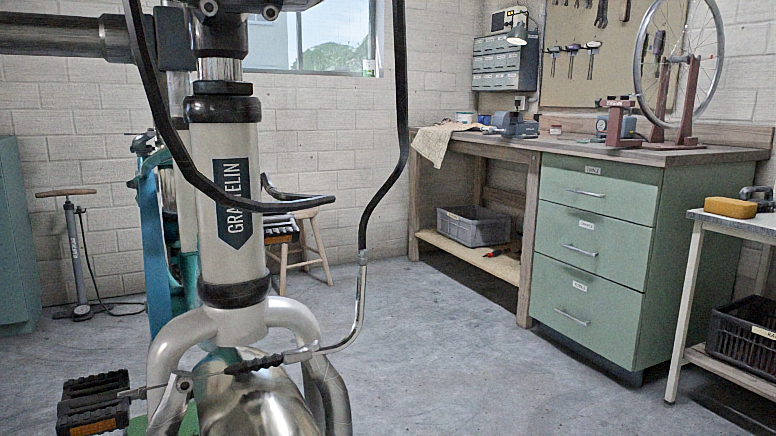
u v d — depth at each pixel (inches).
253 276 11.29
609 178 69.93
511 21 112.05
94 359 78.03
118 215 99.55
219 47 10.08
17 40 18.56
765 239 55.49
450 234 120.47
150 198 27.21
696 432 62.44
